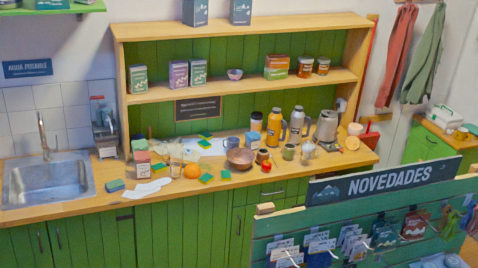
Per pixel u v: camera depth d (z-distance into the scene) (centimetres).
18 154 282.4
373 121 370.7
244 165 279.1
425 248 190.7
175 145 300.1
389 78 339.5
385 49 340.6
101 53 270.2
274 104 329.0
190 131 316.0
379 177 159.6
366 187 159.9
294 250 153.3
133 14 265.3
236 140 300.3
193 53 288.3
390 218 169.6
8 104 265.3
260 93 320.2
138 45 273.7
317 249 156.4
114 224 262.1
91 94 279.3
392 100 368.6
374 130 378.4
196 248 293.9
